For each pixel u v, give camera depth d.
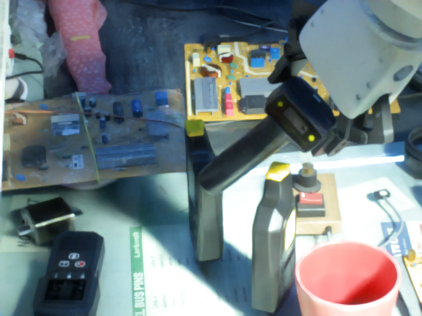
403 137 1.531
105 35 1.784
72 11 1.777
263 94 1.593
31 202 1.427
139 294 1.270
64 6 1.789
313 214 1.325
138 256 1.328
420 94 1.605
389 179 1.448
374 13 0.940
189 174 1.266
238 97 1.599
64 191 1.447
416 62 0.973
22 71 1.722
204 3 1.873
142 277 1.295
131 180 1.463
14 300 1.267
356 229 1.361
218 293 1.267
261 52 1.688
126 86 1.644
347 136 1.032
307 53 1.037
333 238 1.347
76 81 1.633
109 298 1.266
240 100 1.574
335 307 1.082
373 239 1.343
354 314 1.083
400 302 1.245
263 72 1.659
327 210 1.340
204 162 1.223
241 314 1.236
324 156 1.498
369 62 0.974
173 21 1.819
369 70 0.977
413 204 1.400
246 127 1.564
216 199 1.232
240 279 1.287
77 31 1.732
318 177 1.399
